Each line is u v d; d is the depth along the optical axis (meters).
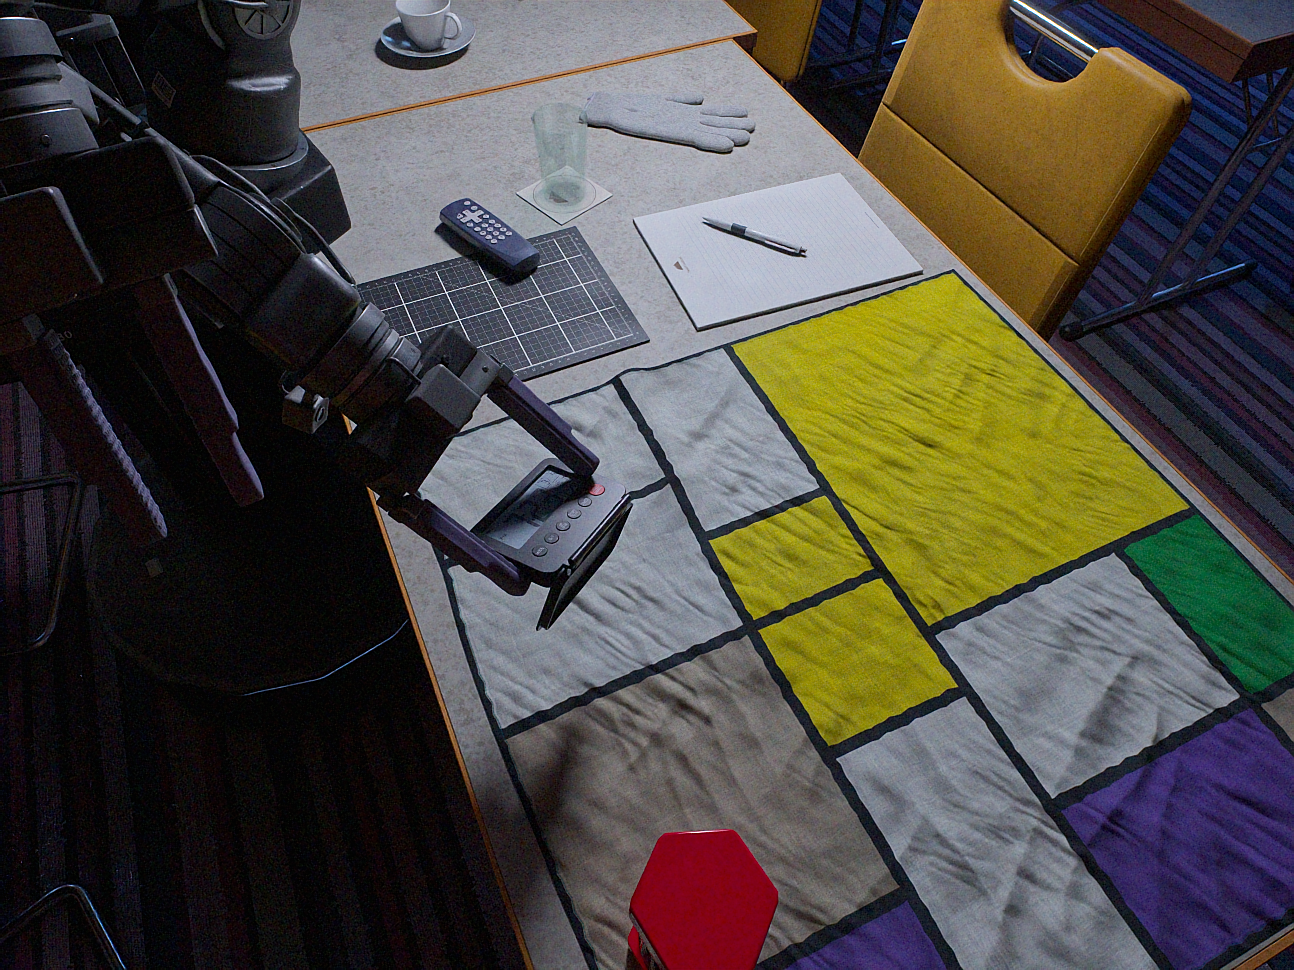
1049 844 0.629
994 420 0.874
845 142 2.477
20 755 1.385
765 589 0.751
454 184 1.097
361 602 1.280
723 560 0.768
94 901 1.247
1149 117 0.876
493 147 1.148
